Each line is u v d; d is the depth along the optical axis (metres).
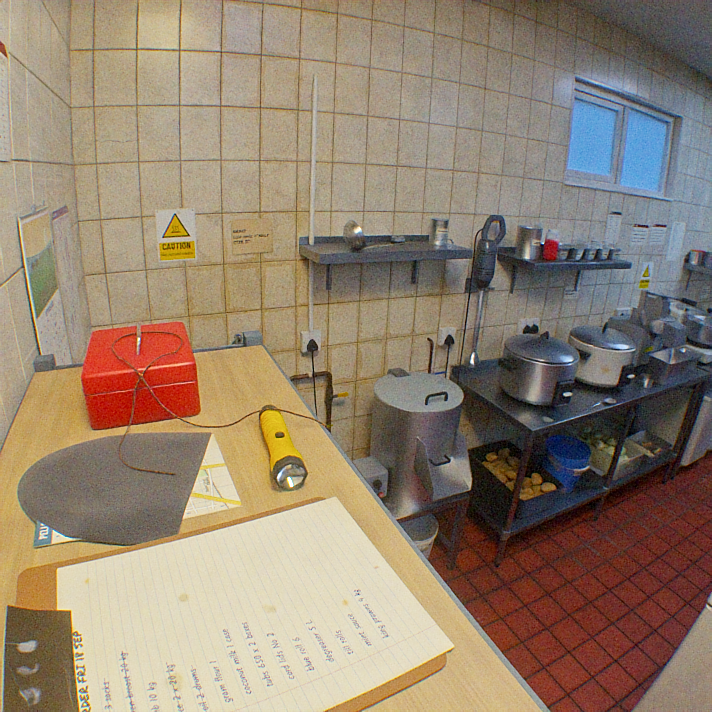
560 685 1.692
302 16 1.586
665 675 1.297
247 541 0.430
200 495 0.496
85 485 0.486
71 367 0.806
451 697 0.294
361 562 0.414
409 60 1.822
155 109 1.509
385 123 1.888
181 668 0.299
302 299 2.025
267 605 0.362
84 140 1.445
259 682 0.296
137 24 1.369
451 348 2.483
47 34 0.947
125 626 0.326
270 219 1.838
